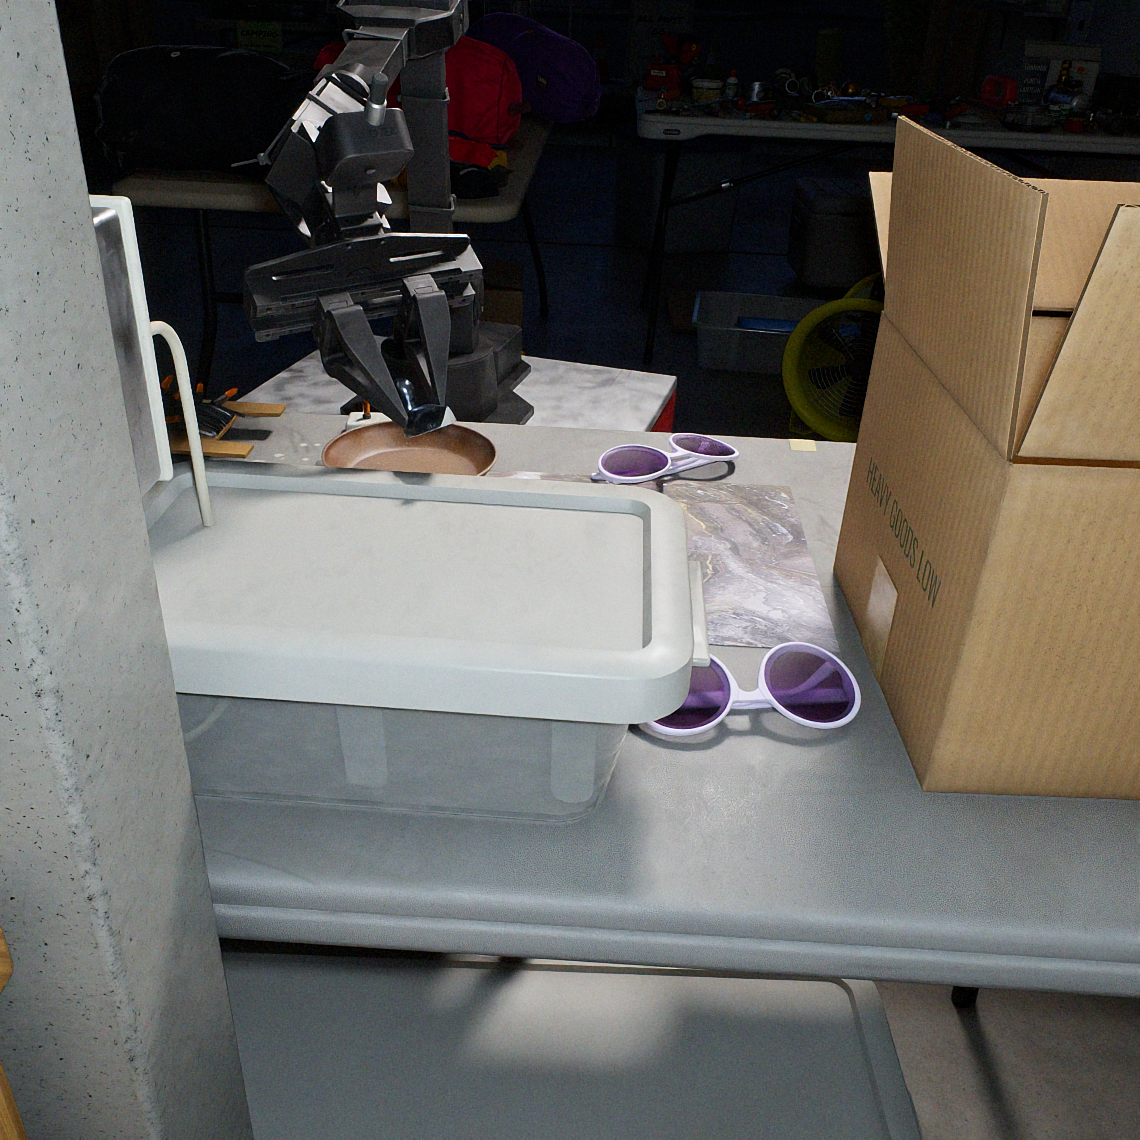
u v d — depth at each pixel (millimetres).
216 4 5619
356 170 627
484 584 554
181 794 457
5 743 350
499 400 1262
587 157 6713
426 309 670
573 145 7092
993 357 516
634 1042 1130
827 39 9791
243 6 5618
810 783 609
